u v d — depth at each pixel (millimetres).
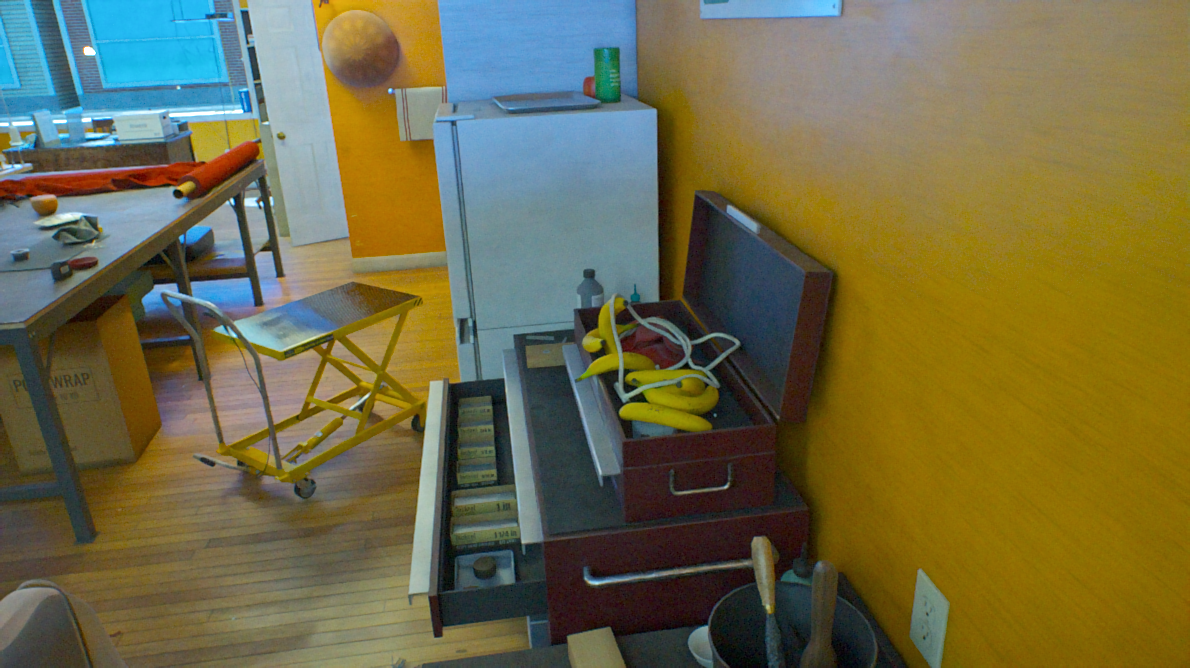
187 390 4222
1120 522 722
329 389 4160
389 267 6124
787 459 1567
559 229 2228
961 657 1006
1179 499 656
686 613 1432
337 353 4616
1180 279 636
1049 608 830
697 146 2008
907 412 1085
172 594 2686
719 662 987
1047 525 821
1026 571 862
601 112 2133
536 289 2280
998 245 859
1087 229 730
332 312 3338
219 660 2394
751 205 1642
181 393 4190
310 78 6600
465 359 2324
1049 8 752
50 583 1745
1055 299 780
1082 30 714
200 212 4433
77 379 3354
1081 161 730
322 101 6708
